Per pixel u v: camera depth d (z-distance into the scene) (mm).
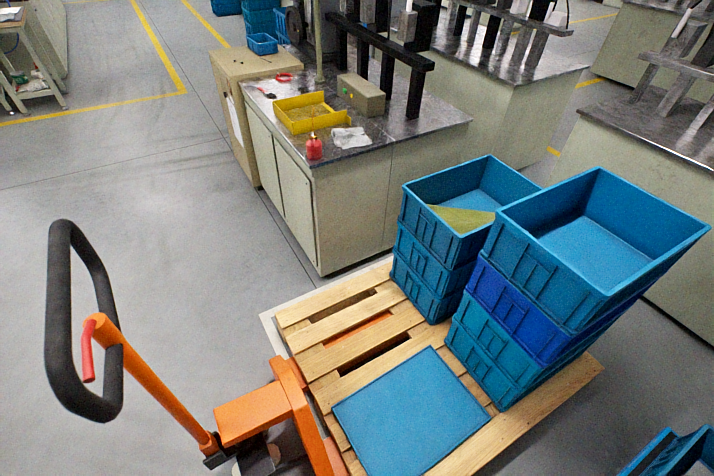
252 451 1262
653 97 2071
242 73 2075
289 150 1671
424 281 1621
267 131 1897
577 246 1264
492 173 1716
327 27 2189
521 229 1027
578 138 2008
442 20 3174
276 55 2307
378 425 1383
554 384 1530
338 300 1809
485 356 1396
